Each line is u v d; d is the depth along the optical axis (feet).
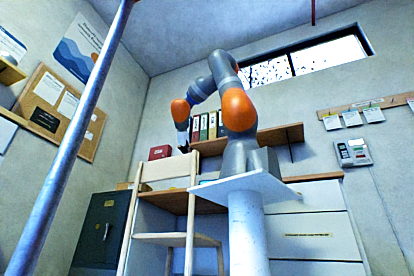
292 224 3.220
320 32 7.385
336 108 5.791
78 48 6.873
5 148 3.209
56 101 5.819
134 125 8.772
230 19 7.953
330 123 5.641
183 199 4.697
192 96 4.408
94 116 6.903
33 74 5.394
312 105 6.193
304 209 3.248
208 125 6.461
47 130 5.465
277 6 7.485
